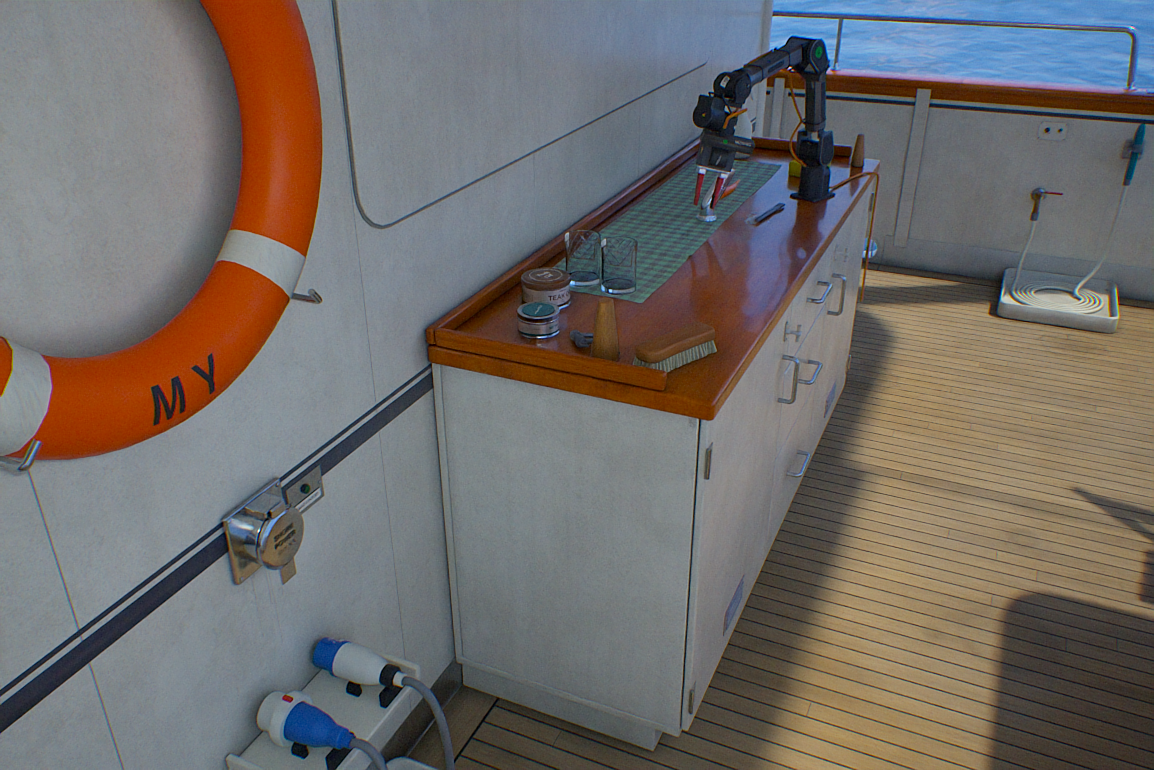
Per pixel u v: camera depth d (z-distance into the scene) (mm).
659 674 1968
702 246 2311
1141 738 2128
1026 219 4377
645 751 2106
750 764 2073
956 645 2389
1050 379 3644
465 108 1796
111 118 1111
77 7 1046
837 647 2386
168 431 1283
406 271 1730
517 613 2067
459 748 2114
